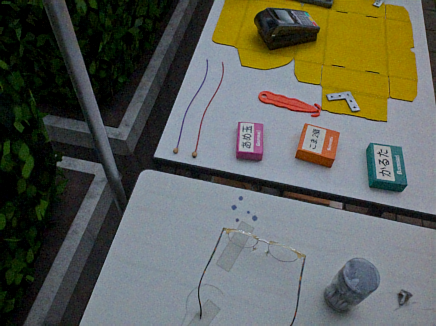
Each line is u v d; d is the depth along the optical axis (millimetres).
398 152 794
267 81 937
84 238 963
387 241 666
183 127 847
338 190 768
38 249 914
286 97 901
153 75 1280
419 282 627
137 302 595
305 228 675
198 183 720
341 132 853
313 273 630
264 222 679
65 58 460
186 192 708
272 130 850
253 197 707
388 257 649
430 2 2380
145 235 658
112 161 645
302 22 982
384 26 1071
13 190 758
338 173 791
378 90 927
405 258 649
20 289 840
